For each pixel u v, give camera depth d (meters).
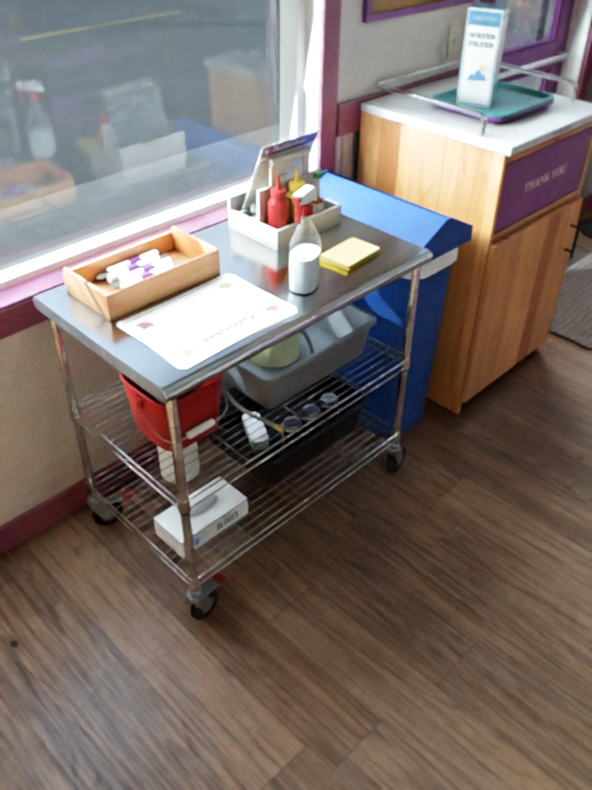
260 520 2.385
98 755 1.768
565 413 2.836
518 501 2.464
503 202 2.321
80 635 2.035
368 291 1.883
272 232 1.987
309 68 2.326
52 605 2.112
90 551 2.272
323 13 2.190
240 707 1.876
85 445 2.131
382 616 2.101
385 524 2.377
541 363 3.098
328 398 2.369
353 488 2.504
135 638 2.032
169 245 1.994
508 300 2.638
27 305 1.917
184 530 1.824
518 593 2.167
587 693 1.912
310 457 2.309
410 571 2.229
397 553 2.284
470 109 2.223
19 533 2.271
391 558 2.268
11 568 2.214
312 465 2.591
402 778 1.736
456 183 2.360
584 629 2.069
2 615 2.081
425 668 1.970
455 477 2.552
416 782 1.729
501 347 2.788
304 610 2.114
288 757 1.774
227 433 2.220
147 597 2.141
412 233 2.217
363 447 2.668
